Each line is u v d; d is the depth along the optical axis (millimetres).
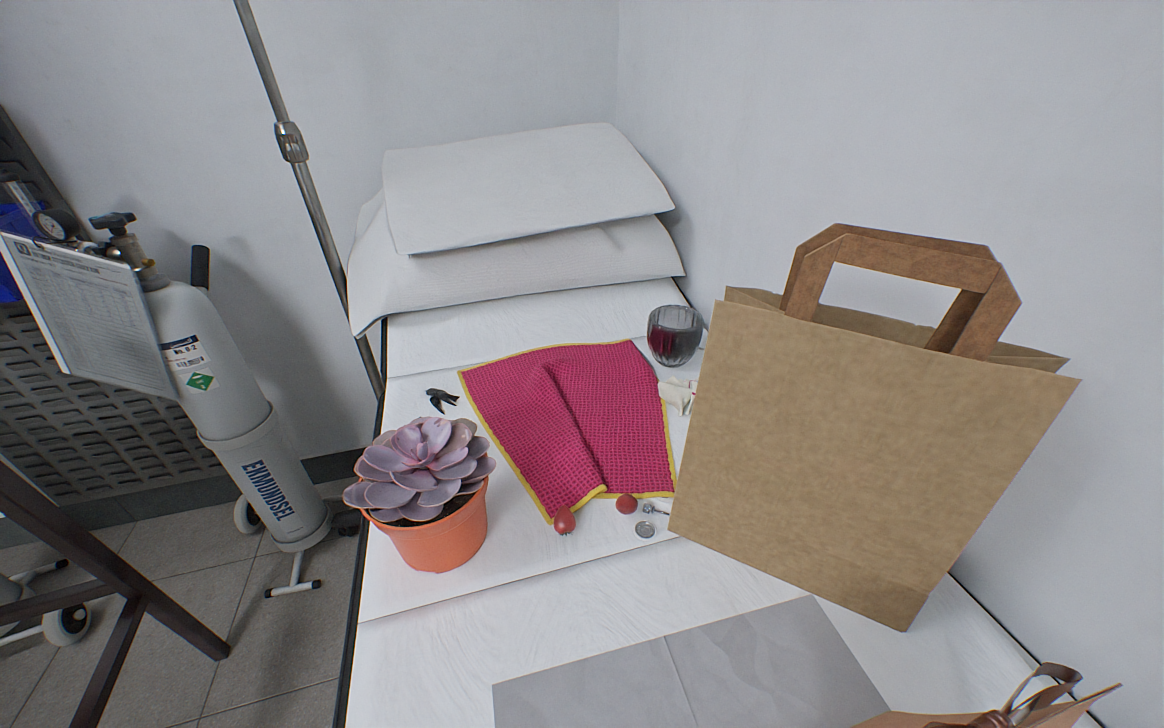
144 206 953
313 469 1452
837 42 477
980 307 264
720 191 730
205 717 972
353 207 1062
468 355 735
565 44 993
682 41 764
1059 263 330
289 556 1280
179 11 808
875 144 454
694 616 399
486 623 397
